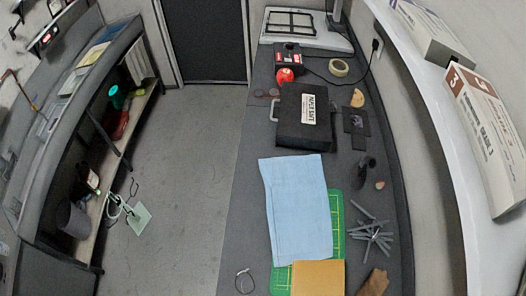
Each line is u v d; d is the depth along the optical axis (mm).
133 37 1471
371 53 843
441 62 228
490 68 178
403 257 458
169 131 1888
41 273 515
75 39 1197
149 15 1545
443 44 206
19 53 591
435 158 395
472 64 196
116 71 1923
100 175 1384
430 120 425
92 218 1172
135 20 1445
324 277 439
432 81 212
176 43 1848
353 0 1021
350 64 975
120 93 1742
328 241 530
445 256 285
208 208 1472
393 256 479
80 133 1450
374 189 609
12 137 614
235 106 2013
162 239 1336
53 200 1060
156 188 1566
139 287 1118
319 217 572
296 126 683
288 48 930
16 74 601
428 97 206
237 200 623
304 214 580
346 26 1165
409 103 541
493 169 104
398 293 411
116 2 1403
